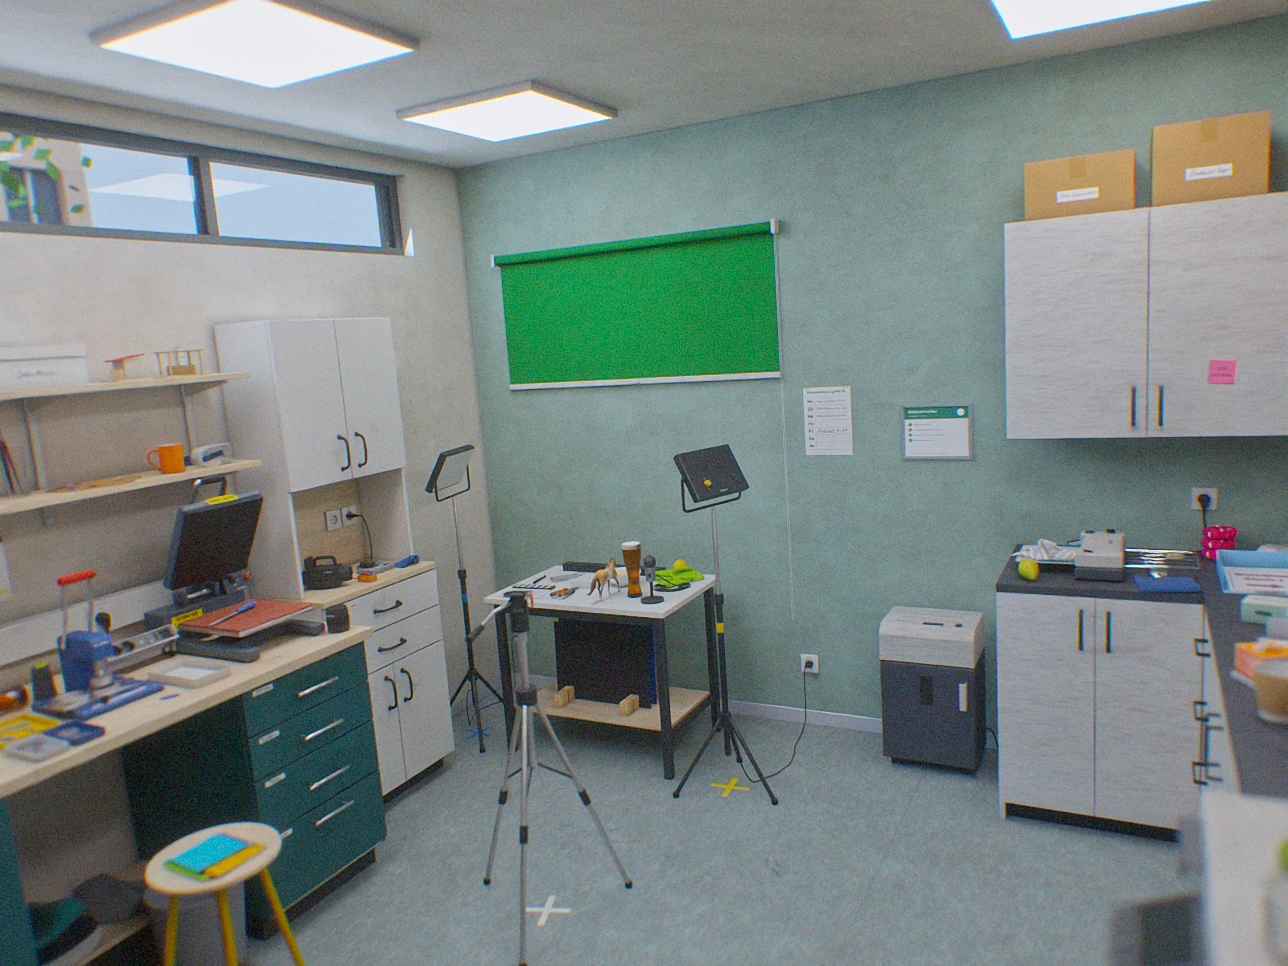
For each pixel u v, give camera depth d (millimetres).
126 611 3225
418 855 3530
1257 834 1498
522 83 3319
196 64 2775
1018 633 3323
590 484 4781
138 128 3310
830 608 4294
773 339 4185
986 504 3898
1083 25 3033
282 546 3608
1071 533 3765
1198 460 3517
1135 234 3221
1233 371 3156
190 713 2720
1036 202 3374
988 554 3929
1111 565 3231
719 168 4186
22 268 2974
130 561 3300
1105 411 3355
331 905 3248
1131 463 3623
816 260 4055
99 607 3130
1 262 2919
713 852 3405
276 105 3389
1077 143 3526
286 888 3060
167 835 3209
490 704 4959
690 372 4399
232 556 3344
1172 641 3099
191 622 3188
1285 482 3402
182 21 2424
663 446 4551
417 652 4015
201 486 3527
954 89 3690
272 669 2975
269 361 3472
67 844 3116
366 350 3874
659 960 2839
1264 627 2702
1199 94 3326
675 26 2838
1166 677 3126
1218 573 3231
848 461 4139
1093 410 3373
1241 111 3279
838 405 4116
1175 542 3599
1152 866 3130
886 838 3415
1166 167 3172
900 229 3873
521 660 2988
